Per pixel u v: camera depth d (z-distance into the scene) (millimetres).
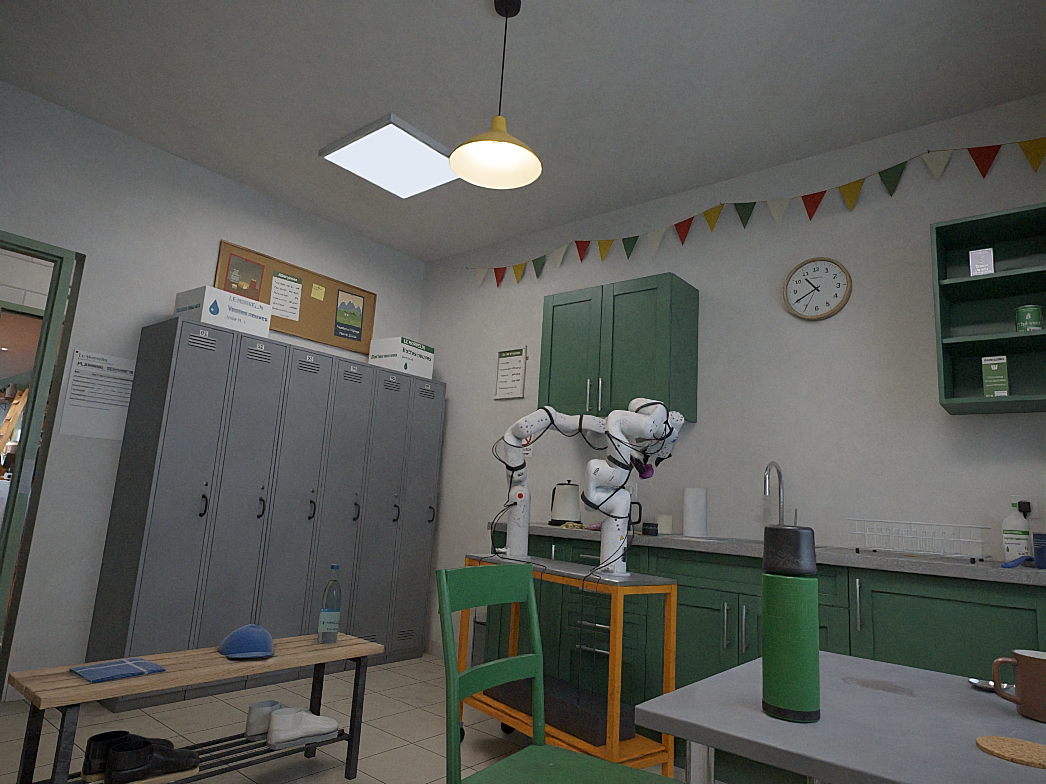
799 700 895
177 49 2737
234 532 3286
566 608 2998
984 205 2722
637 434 2352
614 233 3925
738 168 3388
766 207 3336
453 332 4688
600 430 2924
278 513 3476
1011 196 2667
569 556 3037
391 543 4042
